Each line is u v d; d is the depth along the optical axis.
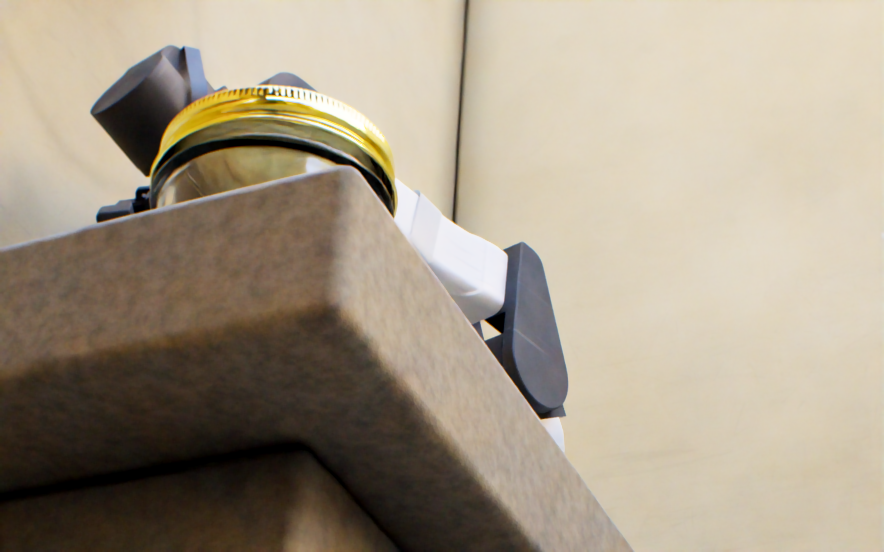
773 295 1.718
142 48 1.379
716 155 1.815
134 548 0.638
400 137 1.823
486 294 1.343
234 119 0.660
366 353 0.586
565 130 1.908
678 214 1.802
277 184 0.600
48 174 1.242
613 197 1.844
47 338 0.612
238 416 0.621
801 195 1.753
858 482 1.599
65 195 1.258
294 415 0.618
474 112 1.970
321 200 0.589
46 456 0.653
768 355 1.692
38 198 1.227
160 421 0.627
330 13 1.709
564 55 1.955
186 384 0.606
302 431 0.627
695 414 1.697
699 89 1.860
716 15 1.895
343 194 0.588
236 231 0.598
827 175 1.751
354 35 1.753
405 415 0.614
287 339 0.579
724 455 1.666
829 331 1.676
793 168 1.771
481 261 1.352
